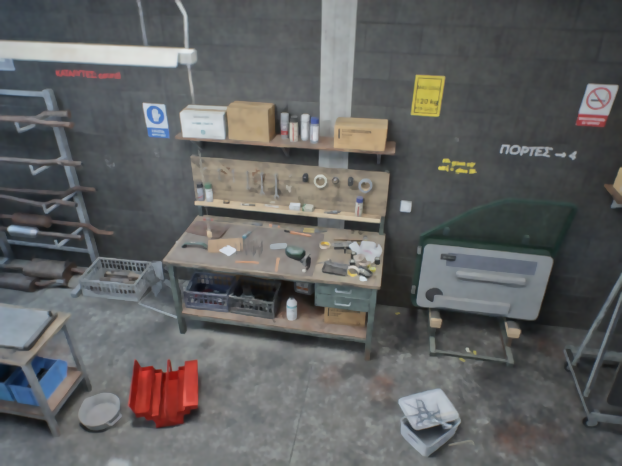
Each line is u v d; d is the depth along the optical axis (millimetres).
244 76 3808
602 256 4052
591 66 3308
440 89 3574
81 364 3684
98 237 5015
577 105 3459
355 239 4193
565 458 3373
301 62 3666
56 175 4686
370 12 3390
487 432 3549
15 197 4514
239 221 4492
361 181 3984
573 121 3522
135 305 4749
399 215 4209
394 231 4305
